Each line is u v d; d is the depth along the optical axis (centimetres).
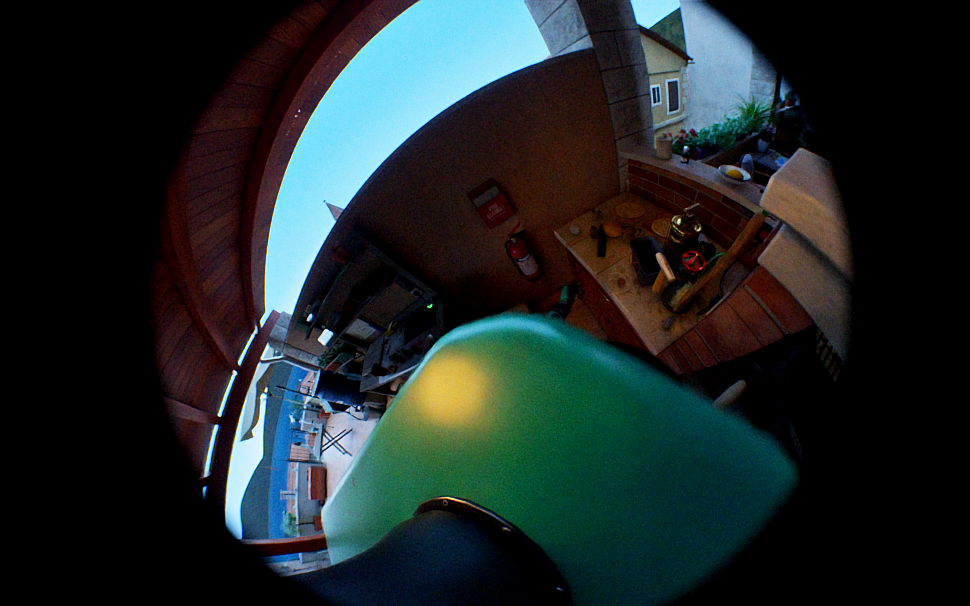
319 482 176.2
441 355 7.4
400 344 132.7
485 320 7.6
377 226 87.9
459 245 116.4
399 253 106.6
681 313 49.6
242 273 58.3
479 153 75.7
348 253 80.5
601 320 129.2
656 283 46.9
